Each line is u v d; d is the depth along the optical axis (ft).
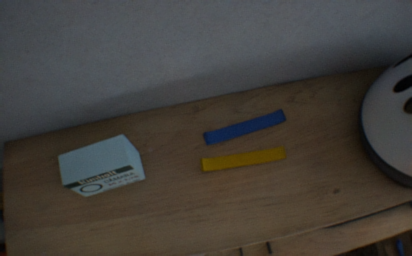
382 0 1.204
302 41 1.403
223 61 1.442
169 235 1.472
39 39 1.056
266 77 1.639
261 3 1.140
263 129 1.630
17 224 1.511
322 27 1.329
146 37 1.195
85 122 1.696
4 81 1.210
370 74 1.708
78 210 1.530
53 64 1.203
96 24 1.069
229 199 1.518
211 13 1.146
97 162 1.355
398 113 1.237
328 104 1.658
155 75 1.438
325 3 1.187
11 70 1.161
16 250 1.461
